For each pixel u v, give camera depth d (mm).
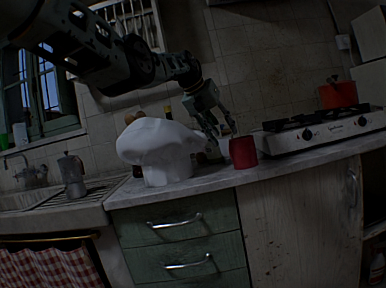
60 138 1398
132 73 431
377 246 980
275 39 1374
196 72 763
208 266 875
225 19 1367
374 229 925
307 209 861
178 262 873
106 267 887
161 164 895
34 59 1537
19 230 833
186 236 866
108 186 1125
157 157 891
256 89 1395
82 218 827
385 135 831
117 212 860
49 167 1423
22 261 830
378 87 1117
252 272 878
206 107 792
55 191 1303
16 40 269
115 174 1409
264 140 984
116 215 861
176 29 1381
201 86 776
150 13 1374
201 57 1392
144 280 880
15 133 1423
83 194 994
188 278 879
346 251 876
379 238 1190
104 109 1401
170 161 901
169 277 879
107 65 393
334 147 878
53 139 1399
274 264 876
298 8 1359
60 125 1570
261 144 1049
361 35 1199
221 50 1380
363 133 987
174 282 880
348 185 856
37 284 855
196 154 1197
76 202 914
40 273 864
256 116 1405
